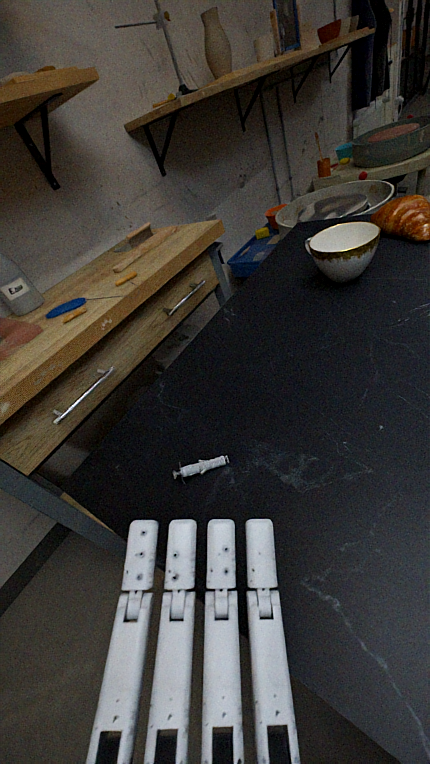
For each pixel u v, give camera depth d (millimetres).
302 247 623
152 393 426
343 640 189
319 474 269
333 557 222
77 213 970
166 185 1227
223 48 1098
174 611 135
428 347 335
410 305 393
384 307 407
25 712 799
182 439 348
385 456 263
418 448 259
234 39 1385
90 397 699
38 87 612
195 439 342
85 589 981
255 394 364
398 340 356
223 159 1467
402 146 1810
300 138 2027
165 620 131
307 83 1973
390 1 3225
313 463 278
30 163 846
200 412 370
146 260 840
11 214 832
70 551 1095
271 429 320
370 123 2862
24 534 1016
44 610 973
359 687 173
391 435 275
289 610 207
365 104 2571
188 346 485
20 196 841
